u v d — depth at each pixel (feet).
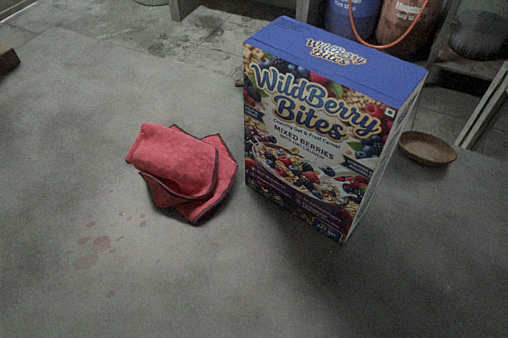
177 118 1.758
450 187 1.500
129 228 1.366
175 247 1.317
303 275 1.252
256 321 1.152
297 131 1.084
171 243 1.327
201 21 7.875
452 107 6.100
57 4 8.377
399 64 0.929
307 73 0.920
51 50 2.136
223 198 1.413
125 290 1.213
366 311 1.173
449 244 1.330
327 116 0.970
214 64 6.838
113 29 7.651
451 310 1.176
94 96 1.863
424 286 1.227
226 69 6.737
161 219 1.392
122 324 1.142
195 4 8.136
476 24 5.837
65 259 1.282
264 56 0.977
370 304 1.188
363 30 6.740
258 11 8.180
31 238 1.335
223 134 1.689
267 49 0.969
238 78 6.561
